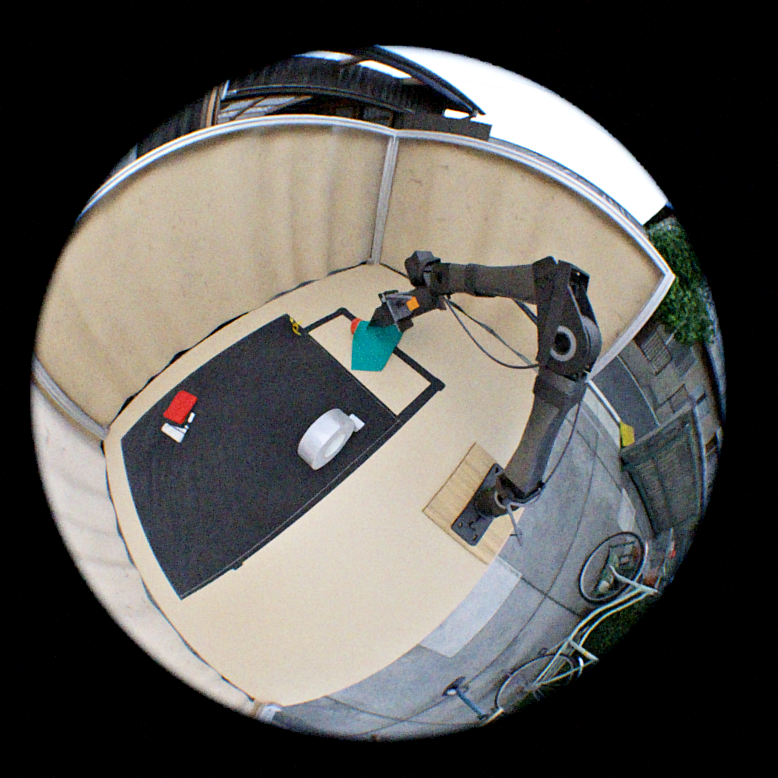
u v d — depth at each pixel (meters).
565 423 1.533
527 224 0.395
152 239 0.207
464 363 0.613
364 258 0.878
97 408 0.249
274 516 0.342
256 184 0.321
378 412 0.492
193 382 0.459
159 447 0.347
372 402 0.504
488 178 0.361
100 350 0.215
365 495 0.393
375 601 0.277
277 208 0.435
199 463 0.360
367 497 0.392
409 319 0.476
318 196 0.479
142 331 0.336
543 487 0.269
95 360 0.210
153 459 0.326
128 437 0.325
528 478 0.249
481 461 0.445
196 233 0.310
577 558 0.847
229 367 0.502
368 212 0.671
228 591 0.228
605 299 0.328
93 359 0.201
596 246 0.267
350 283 0.766
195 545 0.261
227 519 0.316
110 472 0.245
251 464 0.387
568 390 0.175
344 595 0.279
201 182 0.203
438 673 0.433
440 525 0.364
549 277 0.149
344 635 0.224
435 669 0.461
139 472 0.293
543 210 0.323
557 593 0.702
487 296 0.291
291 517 0.348
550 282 0.152
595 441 1.473
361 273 0.821
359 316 0.662
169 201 0.172
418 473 0.429
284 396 0.481
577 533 0.973
